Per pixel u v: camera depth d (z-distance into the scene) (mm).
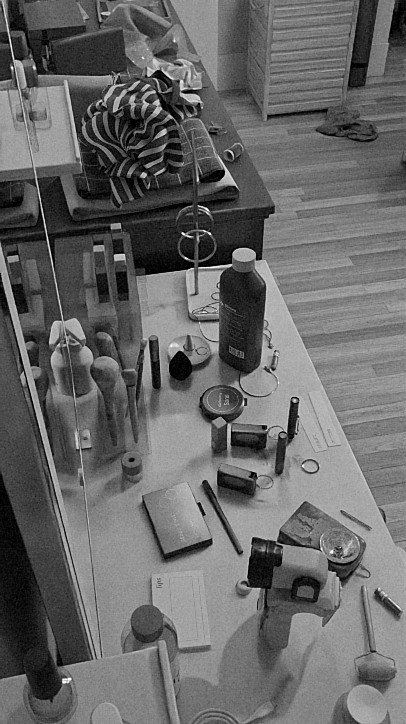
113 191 1349
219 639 916
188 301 1374
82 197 1380
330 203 3020
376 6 3551
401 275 2666
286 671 887
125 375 1025
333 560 957
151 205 1417
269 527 1033
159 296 1407
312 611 842
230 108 3659
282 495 1072
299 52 3352
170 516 1031
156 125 1316
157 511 1037
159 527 1018
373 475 2019
